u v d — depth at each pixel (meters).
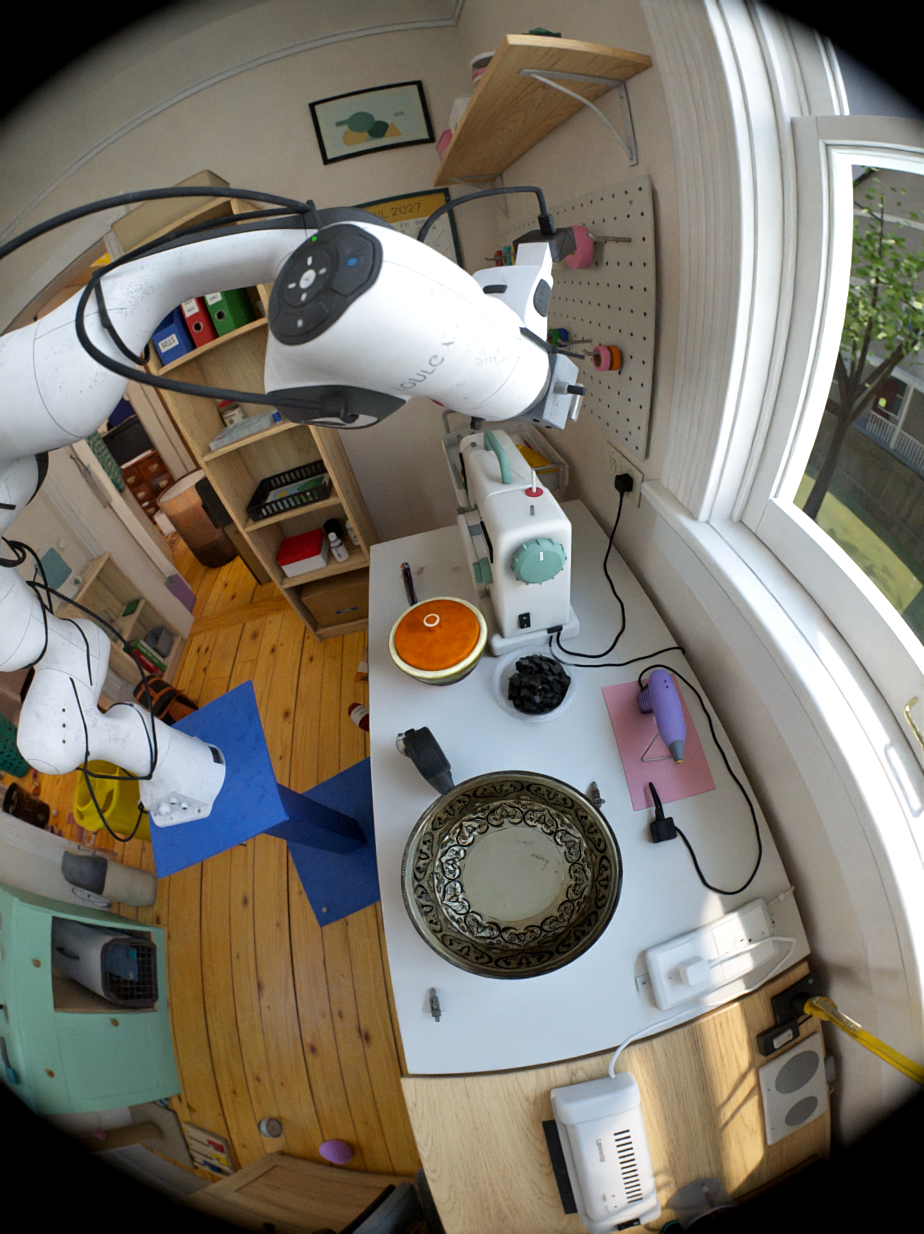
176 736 0.522
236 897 1.003
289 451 1.345
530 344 0.216
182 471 2.480
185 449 2.454
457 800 0.435
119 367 0.112
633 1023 0.259
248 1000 0.716
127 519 1.784
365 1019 0.701
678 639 0.688
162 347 0.752
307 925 0.939
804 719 0.342
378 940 0.900
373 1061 0.586
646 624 0.688
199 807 0.540
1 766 1.201
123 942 0.641
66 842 0.856
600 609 0.732
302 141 0.534
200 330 0.755
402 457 1.497
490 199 0.799
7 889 0.403
